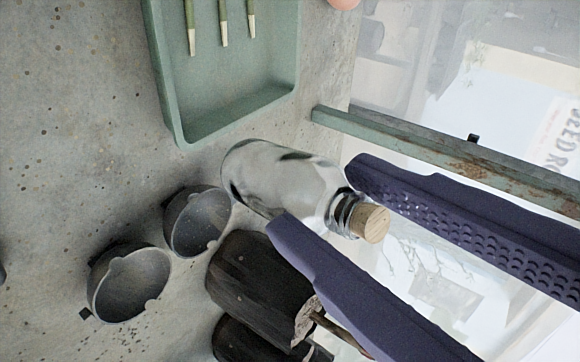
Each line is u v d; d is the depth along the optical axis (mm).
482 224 95
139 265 315
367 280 93
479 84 571
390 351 76
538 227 87
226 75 331
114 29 225
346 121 488
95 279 248
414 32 594
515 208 95
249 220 489
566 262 77
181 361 478
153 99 276
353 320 85
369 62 677
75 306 282
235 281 411
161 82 255
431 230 118
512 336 782
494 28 512
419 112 666
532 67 505
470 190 106
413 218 122
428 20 569
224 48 315
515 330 768
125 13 226
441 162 430
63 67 205
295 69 376
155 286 316
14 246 217
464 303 829
